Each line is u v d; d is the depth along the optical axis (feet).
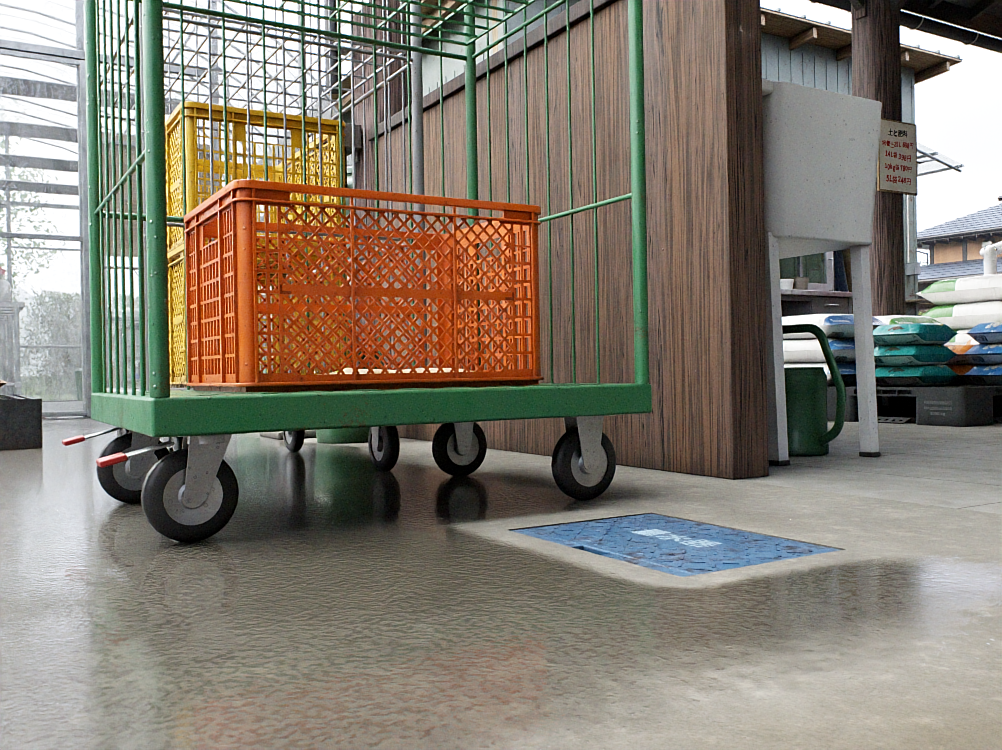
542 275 7.785
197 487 3.998
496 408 4.561
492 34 21.677
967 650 2.317
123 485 5.250
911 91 28.831
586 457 5.055
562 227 7.518
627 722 1.885
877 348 11.808
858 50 16.066
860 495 5.102
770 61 25.680
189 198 6.321
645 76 6.587
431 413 4.378
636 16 5.038
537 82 7.802
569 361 7.464
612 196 6.940
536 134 7.829
